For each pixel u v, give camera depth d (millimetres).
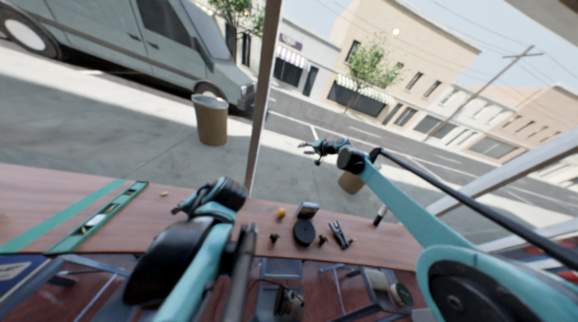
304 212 894
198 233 168
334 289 1556
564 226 1408
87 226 581
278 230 803
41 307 1007
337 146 486
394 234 1110
